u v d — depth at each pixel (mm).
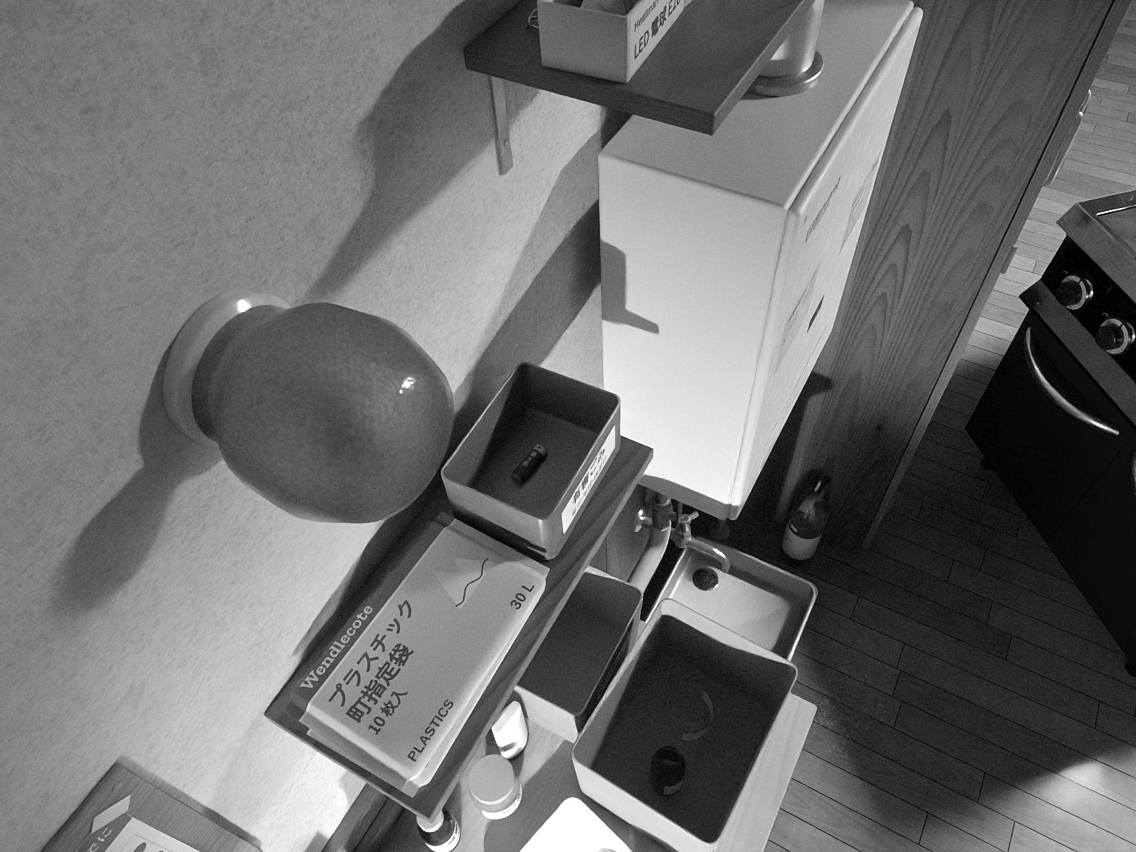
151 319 495
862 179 1128
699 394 1096
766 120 913
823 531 2297
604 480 909
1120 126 3476
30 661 508
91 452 492
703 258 921
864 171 1116
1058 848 1843
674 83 621
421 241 714
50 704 535
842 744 1997
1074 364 1910
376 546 840
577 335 1118
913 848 1854
